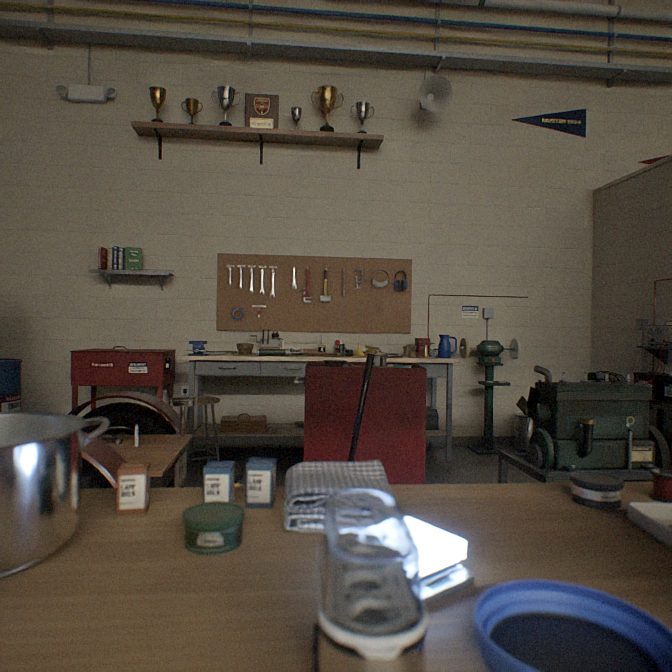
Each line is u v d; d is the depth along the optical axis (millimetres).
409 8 5080
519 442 4978
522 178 5207
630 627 518
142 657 478
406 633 374
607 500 898
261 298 4935
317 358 4393
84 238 4794
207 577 632
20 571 639
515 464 2641
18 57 4725
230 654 485
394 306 5063
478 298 5172
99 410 3018
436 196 5121
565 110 5246
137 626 527
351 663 372
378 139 4813
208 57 4893
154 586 608
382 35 5055
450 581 608
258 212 4950
